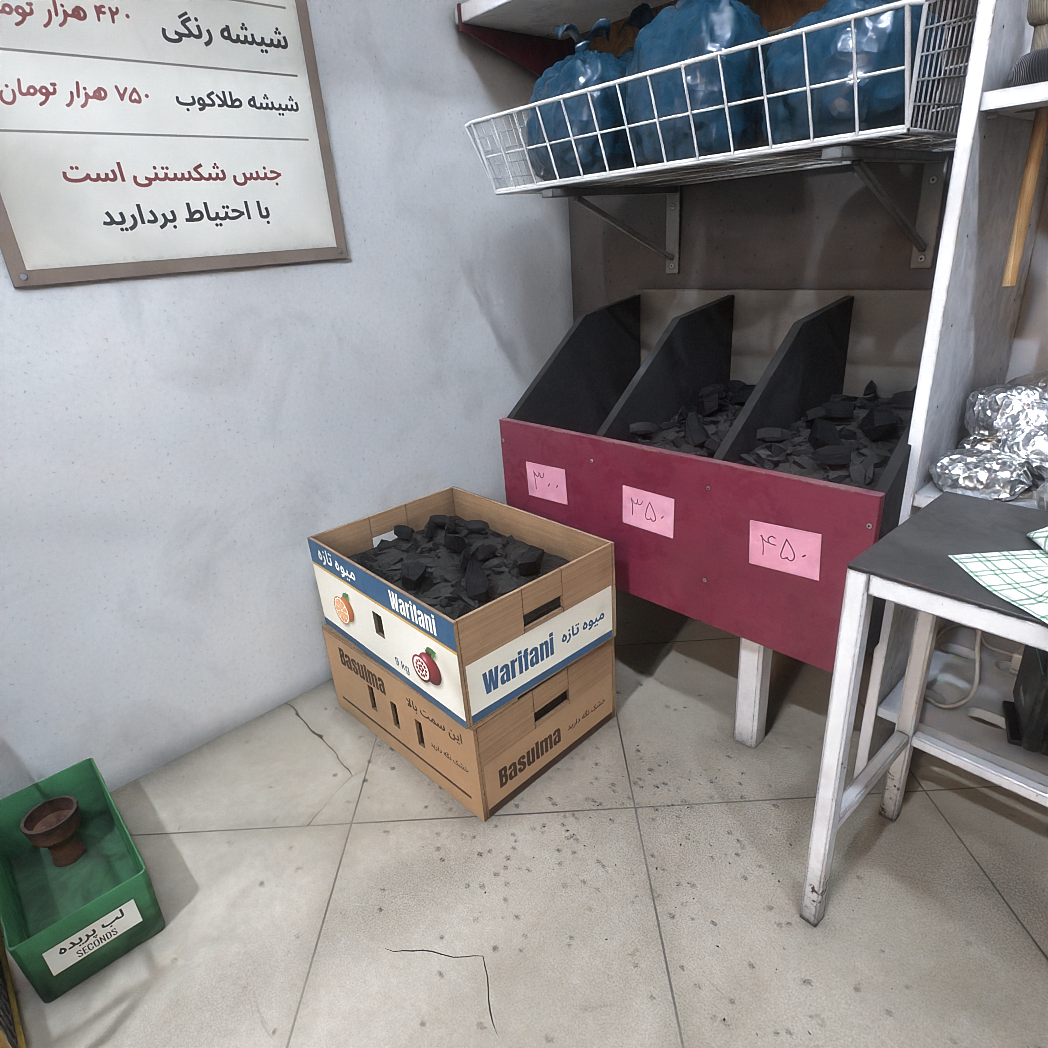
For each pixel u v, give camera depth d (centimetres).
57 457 96.1
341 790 109.4
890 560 63.9
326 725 124.7
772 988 76.2
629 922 84.8
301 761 116.3
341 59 109.4
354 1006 77.8
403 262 126.1
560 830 98.8
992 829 93.3
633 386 113.2
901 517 85.0
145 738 114.8
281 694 131.0
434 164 125.5
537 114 105.2
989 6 63.6
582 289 155.6
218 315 106.2
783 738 112.8
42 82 84.6
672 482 100.2
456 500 135.6
